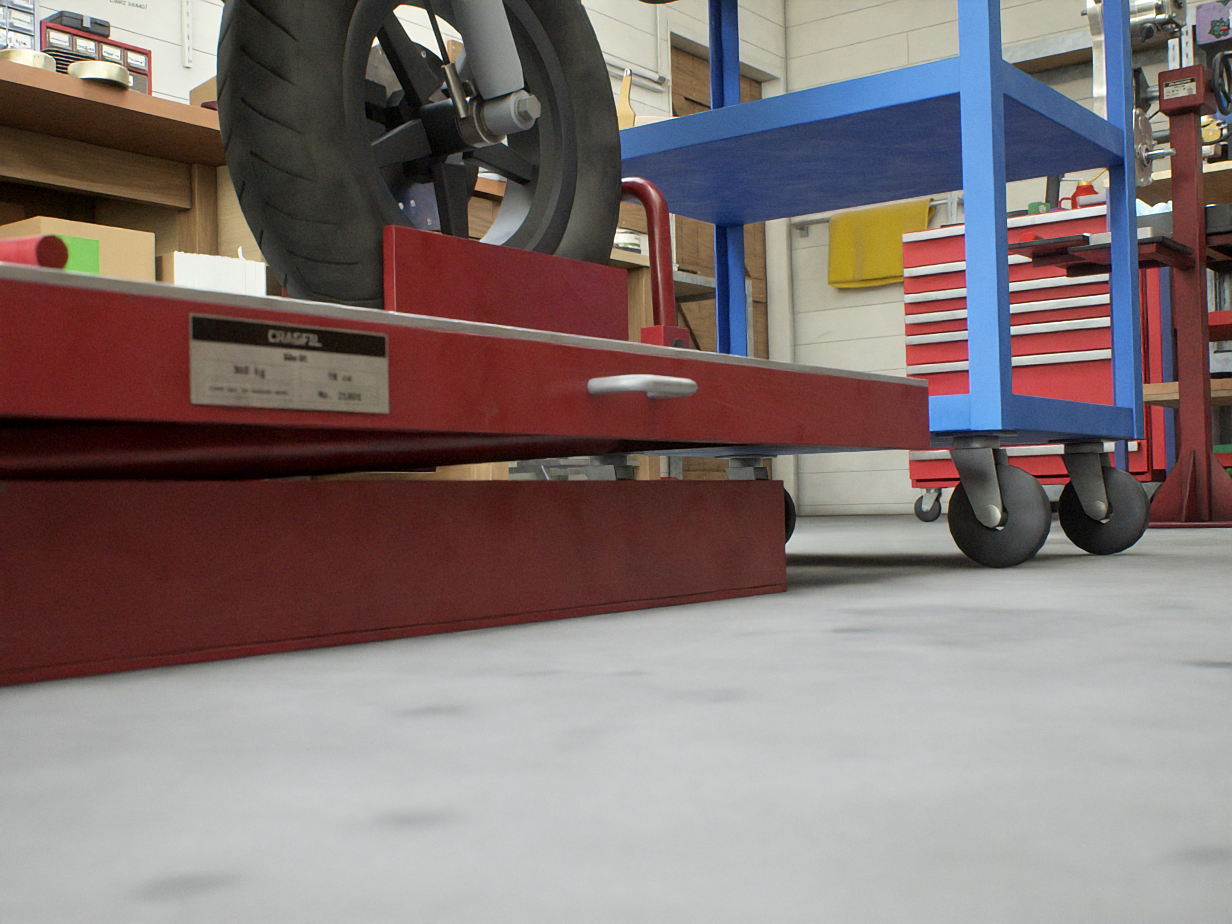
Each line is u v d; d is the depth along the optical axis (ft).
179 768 1.296
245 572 2.296
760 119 4.921
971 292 4.453
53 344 1.942
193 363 2.118
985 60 4.432
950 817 1.021
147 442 2.233
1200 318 9.374
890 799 1.087
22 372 1.905
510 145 4.293
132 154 10.391
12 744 1.459
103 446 2.170
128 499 2.131
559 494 2.926
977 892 0.826
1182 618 2.587
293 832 1.024
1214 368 16.863
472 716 1.578
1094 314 12.736
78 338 1.972
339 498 2.458
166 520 2.182
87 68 9.032
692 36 19.757
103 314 2.005
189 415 2.112
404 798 1.136
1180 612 2.717
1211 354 16.884
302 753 1.361
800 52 21.670
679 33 19.507
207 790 1.189
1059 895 0.815
